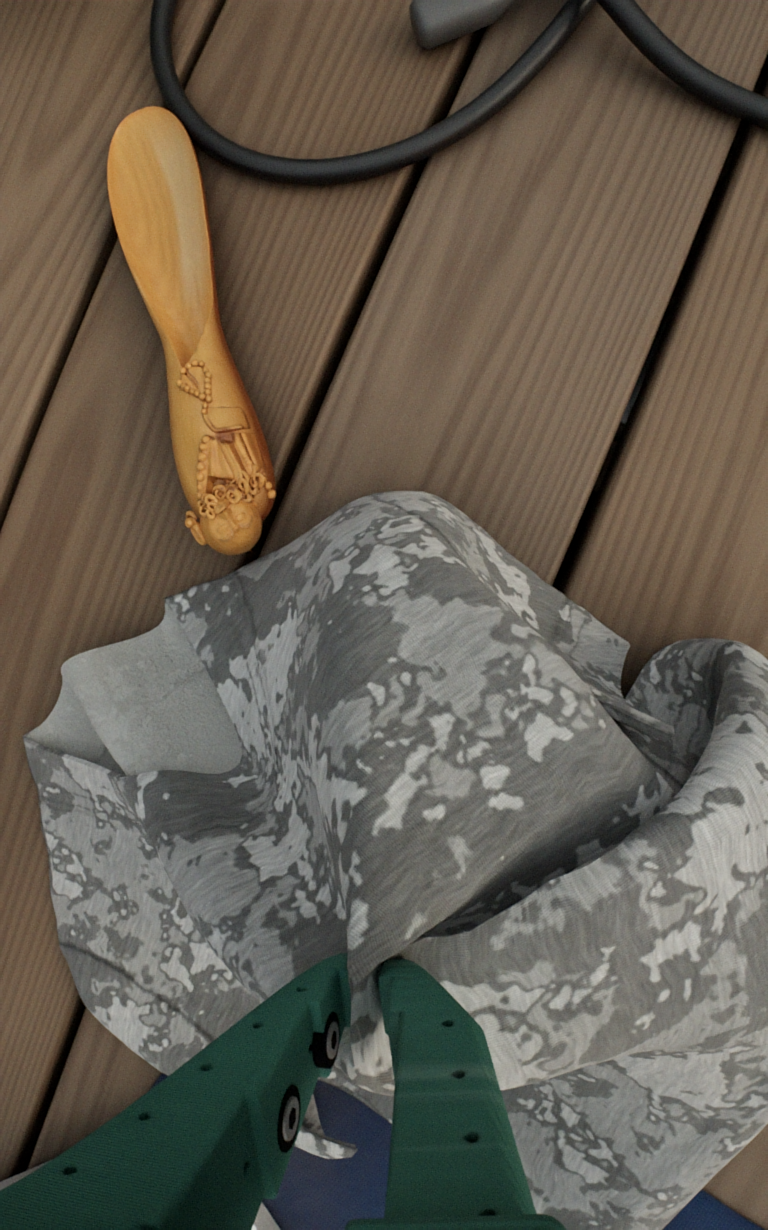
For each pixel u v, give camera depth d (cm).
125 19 21.7
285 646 16.9
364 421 20.8
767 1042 12.6
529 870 12.2
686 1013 11.6
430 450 20.5
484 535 19.5
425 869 10.9
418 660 12.9
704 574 19.5
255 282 21.2
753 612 19.4
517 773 12.0
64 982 22.6
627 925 11.0
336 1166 21.3
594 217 19.7
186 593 20.9
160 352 21.7
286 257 21.0
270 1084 7.9
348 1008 10.4
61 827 22.0
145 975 21.1
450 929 11.7
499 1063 10.9
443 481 20.5
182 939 21.3
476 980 10.8
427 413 20.5
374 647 13.3
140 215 21.3
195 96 21.4
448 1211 5.7
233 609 20.0
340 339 21.4
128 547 21.9
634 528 19.8
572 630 18.9
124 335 21.8
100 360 22.0
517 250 20.1
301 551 18.8
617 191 19.6
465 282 20.3
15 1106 23.0
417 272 20.5
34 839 22.6
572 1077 16.1
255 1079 7.8
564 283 19.9
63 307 22.1
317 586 16.0
